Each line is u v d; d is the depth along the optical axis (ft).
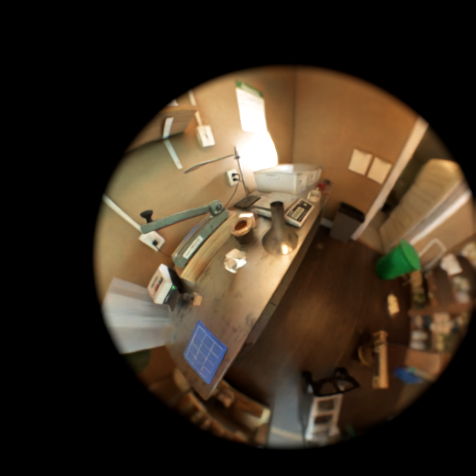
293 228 1.507
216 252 1.263
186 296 0.645
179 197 0.813
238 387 1.280
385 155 1.095
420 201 1.592
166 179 0.454
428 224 1.358
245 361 2.060
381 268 3.469
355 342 2.351
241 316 0.856
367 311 2.998
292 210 1.529
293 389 1.425
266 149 1.726
